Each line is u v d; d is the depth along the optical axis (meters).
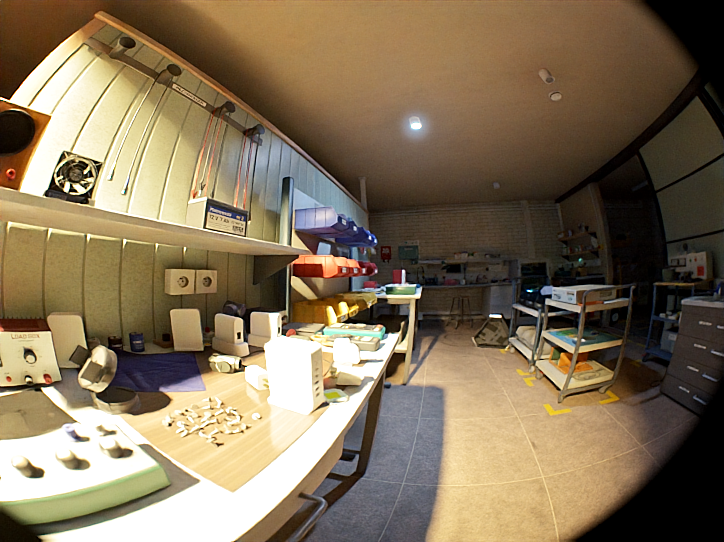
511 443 0.552
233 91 1.371
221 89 0.780
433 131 1.808
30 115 0.159
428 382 1.517
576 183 2.219
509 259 3.186
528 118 1.290
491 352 1.933
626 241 2.161
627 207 2.147
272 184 1.133
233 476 0.126
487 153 2.034
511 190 2.970
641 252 1.926
